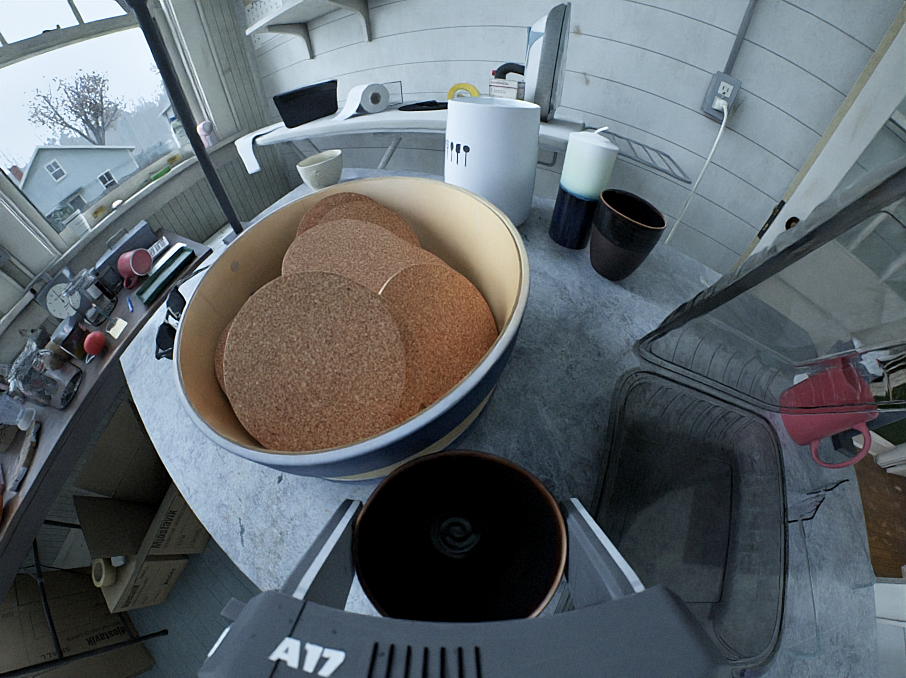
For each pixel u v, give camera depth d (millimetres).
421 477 110
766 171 346
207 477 159
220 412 127
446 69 581
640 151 548
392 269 195
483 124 219
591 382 216
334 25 494
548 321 253
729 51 208
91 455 361
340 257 184
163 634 317
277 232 216
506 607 74
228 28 439
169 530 464
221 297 176
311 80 706
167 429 178
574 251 319
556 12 243
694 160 469
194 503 143
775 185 350
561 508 92
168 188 632
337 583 61
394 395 136
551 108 386
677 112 401
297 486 166
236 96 687
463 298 197
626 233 220
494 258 206
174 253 459
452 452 98
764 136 291
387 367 137
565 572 73
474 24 433
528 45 314
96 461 376
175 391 204
